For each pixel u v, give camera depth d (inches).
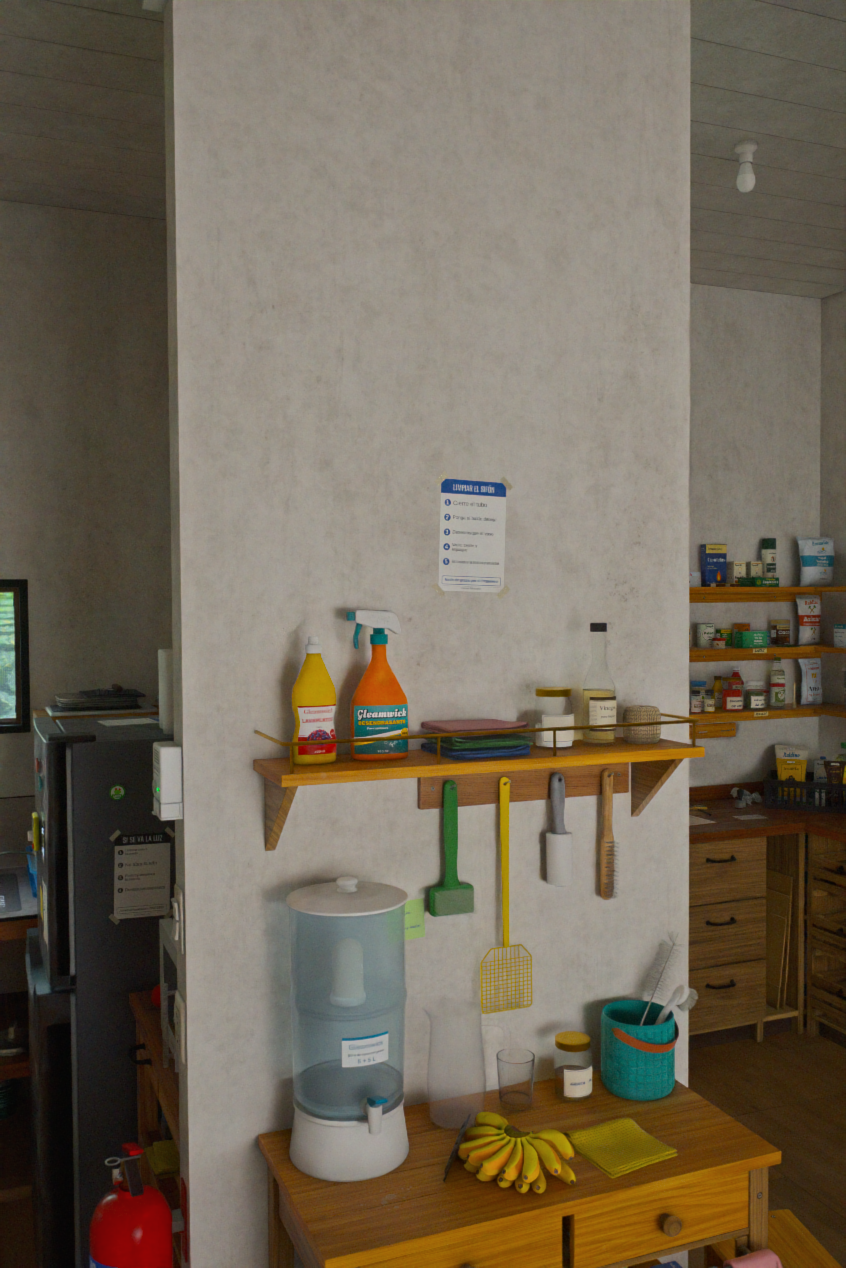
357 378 81.36
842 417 203.17
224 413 77.77
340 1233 67.52
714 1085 164.44
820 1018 180.49
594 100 88.07
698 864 173.90
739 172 136.13
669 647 92.27
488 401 85.38
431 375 83.55
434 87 82.94
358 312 81.24
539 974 88.58
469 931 86.14
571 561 88.54
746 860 177.36
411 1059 84.62
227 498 78.03
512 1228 69.39
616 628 90.29
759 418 203.23
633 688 91.08
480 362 85.03
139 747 112.18
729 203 156.96
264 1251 80.70
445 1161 76.08
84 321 158.45
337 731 81.60
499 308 85.50
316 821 81.20
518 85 85.53
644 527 91.01
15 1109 153.33
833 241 174.11
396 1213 69.67
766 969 186.94
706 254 180.31
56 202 154.88
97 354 159.25
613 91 88.69
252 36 77.72
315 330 80.06
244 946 79.46
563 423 87.89
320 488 80.56
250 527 78.71
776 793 192.45
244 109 77.66
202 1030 78.50
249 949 79.61
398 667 83.26
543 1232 70.96
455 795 83.89
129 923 112.33
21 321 155.29
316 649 76.60
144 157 139.29
